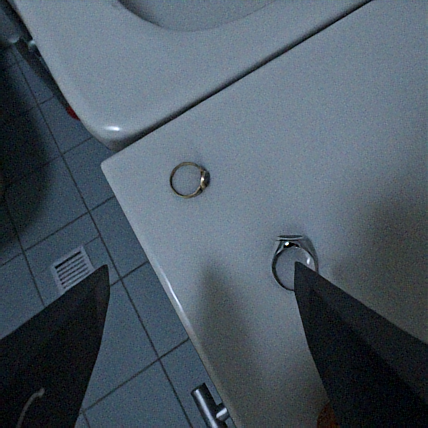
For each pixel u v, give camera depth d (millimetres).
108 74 240
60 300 96
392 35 229
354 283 175
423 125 203
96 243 1026
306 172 199
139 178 208
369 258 179
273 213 192
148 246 192
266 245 186
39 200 1096
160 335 916
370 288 173
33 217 1077
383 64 221
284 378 163
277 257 183
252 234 189
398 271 175
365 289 173
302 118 212
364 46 228
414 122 204
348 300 91
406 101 210
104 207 1066
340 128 207
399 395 66
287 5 247
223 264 185
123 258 1002
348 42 230
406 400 64
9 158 1165
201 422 835
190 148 212
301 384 161
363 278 175
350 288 174
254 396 161
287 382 162
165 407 854
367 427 77
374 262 178
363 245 181
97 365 904
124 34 252
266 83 224
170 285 183
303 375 162
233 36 241
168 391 866
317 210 191
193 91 228
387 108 209
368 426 76
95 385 887
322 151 203
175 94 228
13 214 1087
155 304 946
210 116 219
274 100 219
